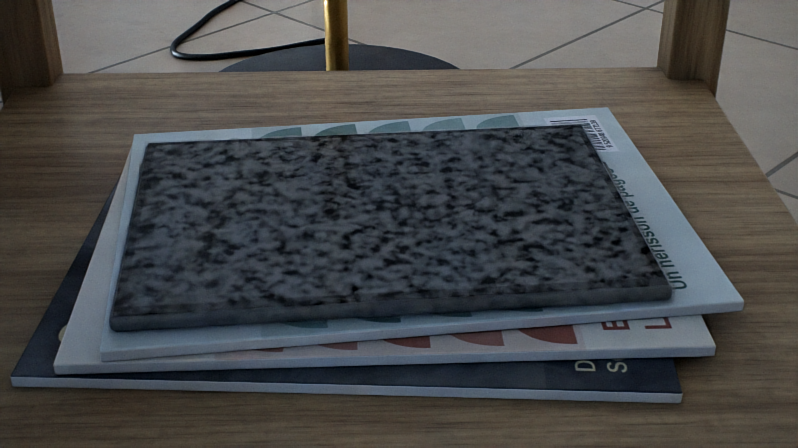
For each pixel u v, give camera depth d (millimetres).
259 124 708
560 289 500
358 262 519
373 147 621
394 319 494
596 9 1343
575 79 768
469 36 1268
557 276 509
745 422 463
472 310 498
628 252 526
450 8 1347
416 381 476
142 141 646
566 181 586
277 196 573
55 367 478
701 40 754
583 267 515
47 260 571
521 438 455
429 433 457
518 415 467
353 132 656
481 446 451
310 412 469
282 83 763
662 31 780
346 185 583
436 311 496
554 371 482
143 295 496
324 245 532
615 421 464
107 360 478
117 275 525
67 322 514
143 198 571
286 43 1251
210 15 1314
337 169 598
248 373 481
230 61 1206
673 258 537
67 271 562
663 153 672
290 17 1321
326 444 452
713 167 657
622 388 472
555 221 551
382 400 475
